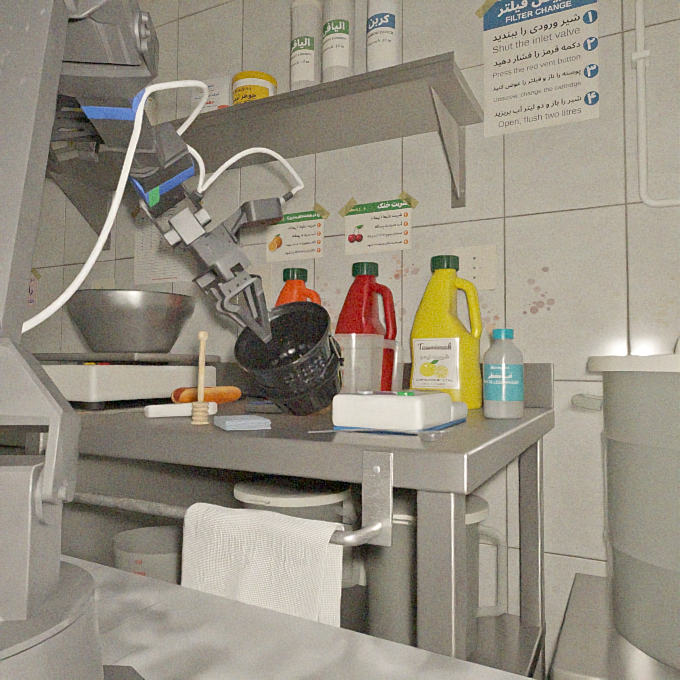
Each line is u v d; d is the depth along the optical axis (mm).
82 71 406
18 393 237
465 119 1088
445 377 970
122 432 647
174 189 643
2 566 222
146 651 364
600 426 982
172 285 1439
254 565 493
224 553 509
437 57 923
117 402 1086
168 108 1473
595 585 930
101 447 661
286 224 1290
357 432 611
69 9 320
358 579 1170
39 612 229
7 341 245
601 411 983
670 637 751
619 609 837
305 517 1235
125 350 1063
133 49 378
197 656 358
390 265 1173
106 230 453
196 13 1449
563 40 1040
